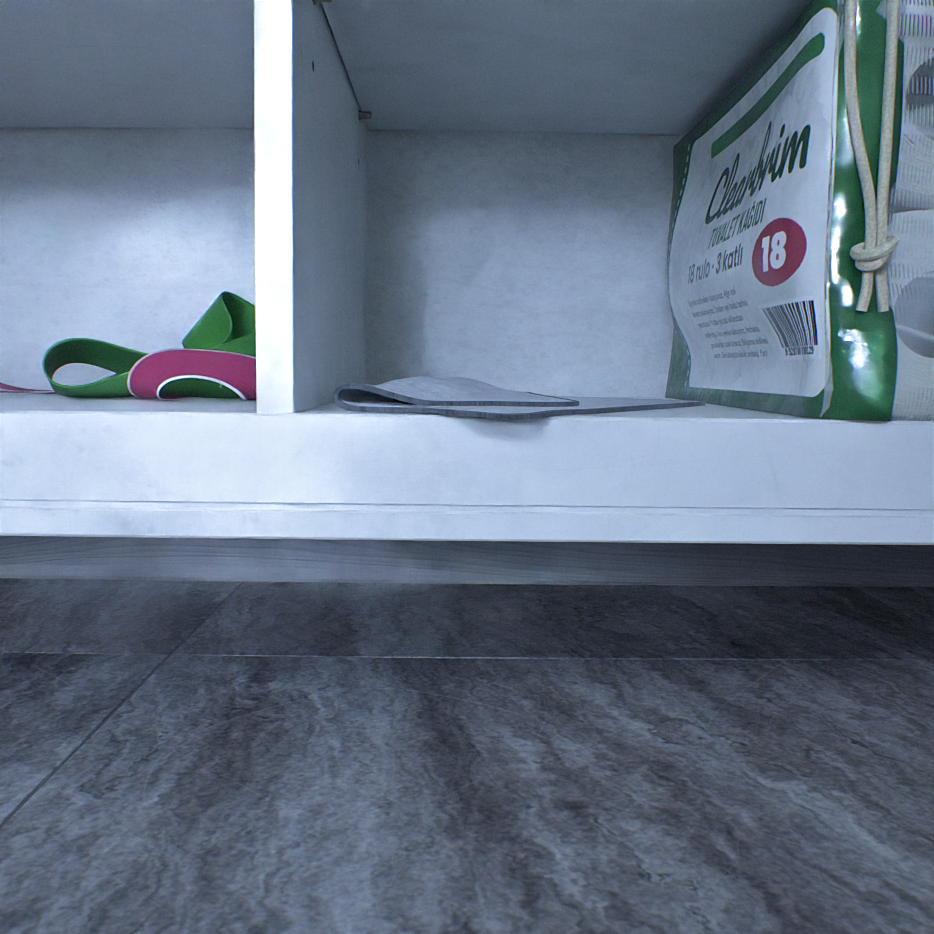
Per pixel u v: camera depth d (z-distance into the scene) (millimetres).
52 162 678
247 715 458
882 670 538
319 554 745
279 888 305
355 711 466
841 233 387
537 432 387
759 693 498
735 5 434
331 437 386
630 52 502
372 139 680
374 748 421
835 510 394
